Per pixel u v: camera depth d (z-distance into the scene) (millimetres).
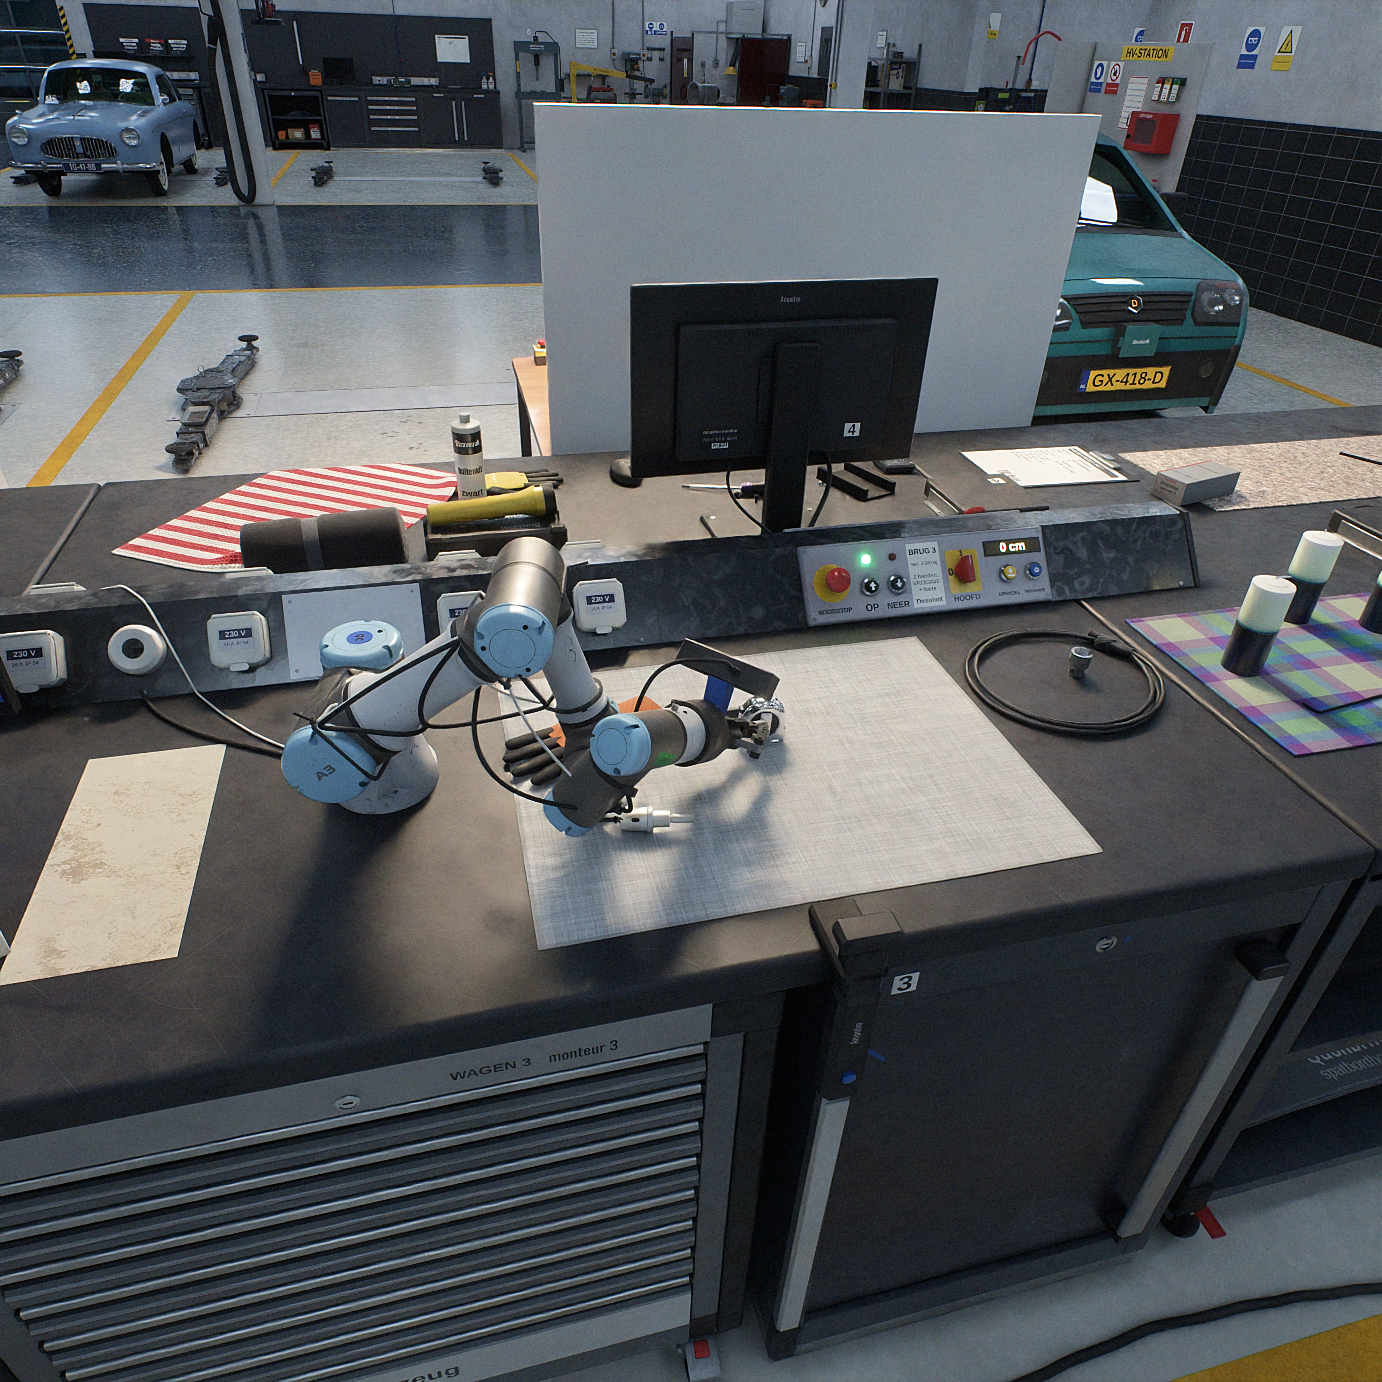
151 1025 892
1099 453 2233
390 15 17301
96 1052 867
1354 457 2273
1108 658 1489
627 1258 1269
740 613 1519
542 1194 1131
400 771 1136
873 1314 1538
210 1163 965
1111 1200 1554
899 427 1800
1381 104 7160
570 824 1030
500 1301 1240
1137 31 14344
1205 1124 1458
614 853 1098
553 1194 1136
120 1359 1105
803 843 1120
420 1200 1088
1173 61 7138
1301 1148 1714
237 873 1056
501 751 1251
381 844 1101
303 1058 877
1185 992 1253
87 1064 857
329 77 17380
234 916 1005
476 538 1638
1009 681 1426
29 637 1276
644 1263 1280
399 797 1140
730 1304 1417
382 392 5732
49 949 961
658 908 1029
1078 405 5014
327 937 985
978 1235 1501
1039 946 1094
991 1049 1211
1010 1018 1182
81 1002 911
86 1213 954
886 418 1782
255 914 1008
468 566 1458
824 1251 1400
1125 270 5000
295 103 17594
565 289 2231
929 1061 1190
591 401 2387
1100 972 1176
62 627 1313
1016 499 1910
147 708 1308
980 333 2530
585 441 2439
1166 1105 1418
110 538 1740
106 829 1108
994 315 2512
